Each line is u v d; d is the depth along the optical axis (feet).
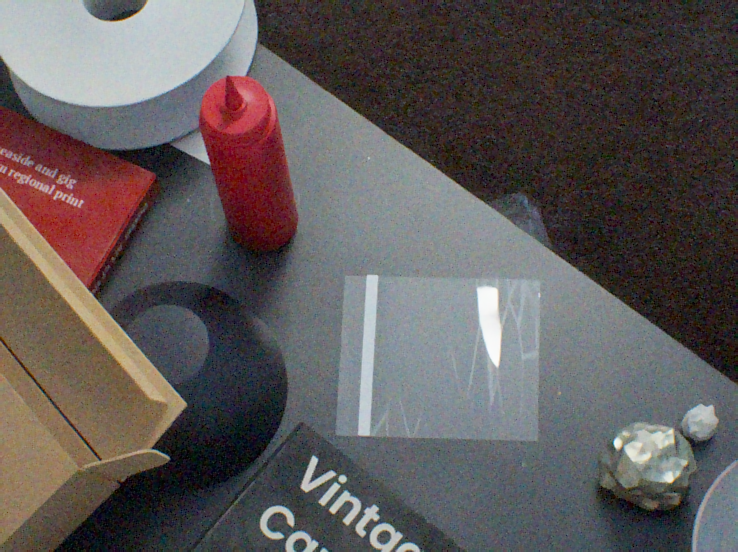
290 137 4.551
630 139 6.167
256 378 4.107
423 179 4.479
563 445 4.170
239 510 4.061
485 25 6.388
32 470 3.804
